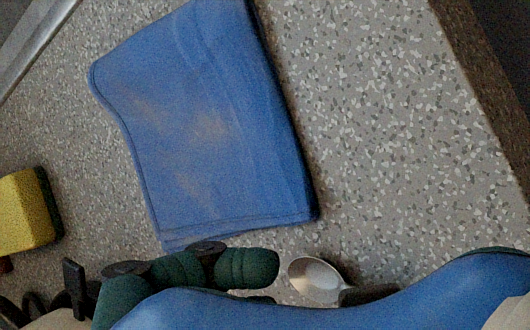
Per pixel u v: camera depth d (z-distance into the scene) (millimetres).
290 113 372
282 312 145
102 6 462
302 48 355
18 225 560
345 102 345
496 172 299
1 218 581
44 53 527
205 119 409
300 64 359
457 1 321
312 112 361
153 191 458
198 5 382
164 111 433
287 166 371
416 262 339
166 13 419
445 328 118
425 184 325
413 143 325
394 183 337
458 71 300
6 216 572
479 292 119
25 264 644
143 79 426
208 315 147
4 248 592
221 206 415
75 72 503
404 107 323
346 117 347
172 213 450
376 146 339
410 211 335
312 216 372
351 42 334
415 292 128
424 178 325
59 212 570
